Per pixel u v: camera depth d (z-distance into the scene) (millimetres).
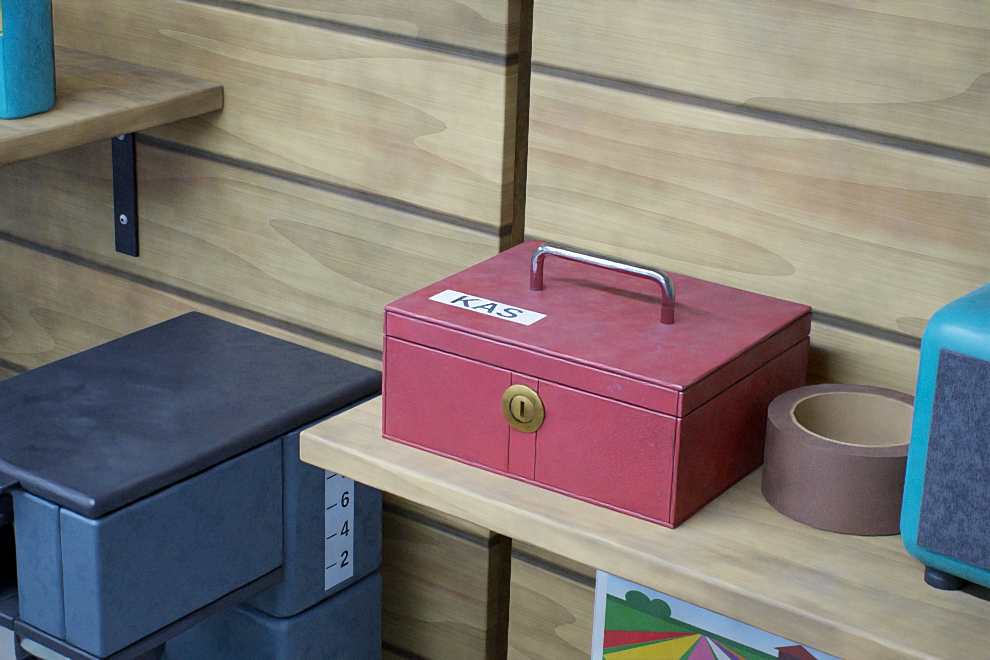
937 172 1169
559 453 1126
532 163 1347
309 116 1459
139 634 1248
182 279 1590
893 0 1156
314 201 1479
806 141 1216
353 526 1403
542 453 1133
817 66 1197
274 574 1344
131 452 1253
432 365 1160
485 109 1358
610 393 1095
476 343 1137
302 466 1340
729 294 1205
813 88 1203
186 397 1337
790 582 1045
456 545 1487
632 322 1155
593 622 1414
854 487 1088
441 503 1149
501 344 1128
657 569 1066
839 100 1194
